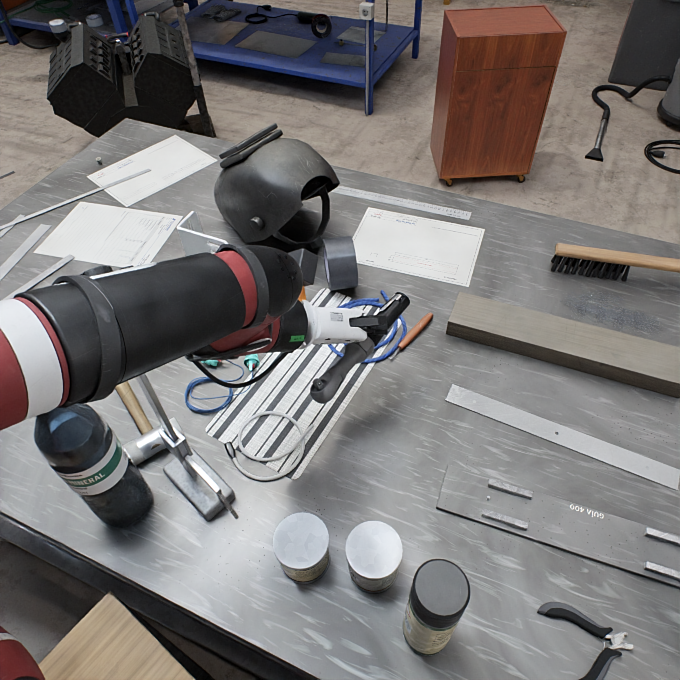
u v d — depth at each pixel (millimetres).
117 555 847
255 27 4022
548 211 2847
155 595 1017
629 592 793
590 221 2785
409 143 3310
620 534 839
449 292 1196
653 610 777
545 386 1029
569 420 980
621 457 928
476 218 1360
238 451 958
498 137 2786
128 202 1440
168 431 783
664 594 790
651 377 992
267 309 561
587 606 782
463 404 1005
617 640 746
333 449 956
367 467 932
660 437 954
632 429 965
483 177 3060
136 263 1283
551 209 2858
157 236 1347
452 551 837
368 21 3105
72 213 1417
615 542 832
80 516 889
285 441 967
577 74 3834
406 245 1300
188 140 1637
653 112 3469
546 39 2434
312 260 796
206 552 846
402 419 991
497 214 1368
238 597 803
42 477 936
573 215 2820
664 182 2984
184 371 1075
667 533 829
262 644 762
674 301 1161
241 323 537
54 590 1696
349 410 1007
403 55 4109
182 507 895
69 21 4156
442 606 601
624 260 1165
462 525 863
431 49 4164
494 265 1248
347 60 3616
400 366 1069
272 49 3760
